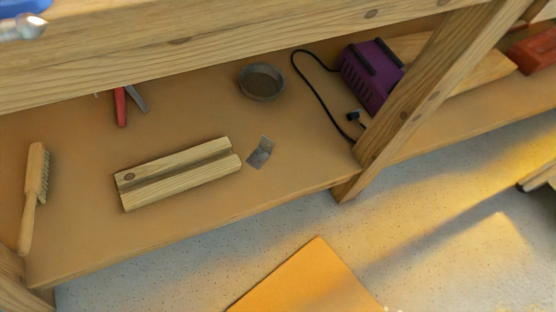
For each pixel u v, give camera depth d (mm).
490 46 634
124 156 945
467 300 995
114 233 828
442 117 1088
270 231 1074
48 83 343
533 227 1132
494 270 1047
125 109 1008
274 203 955
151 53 361
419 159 1253
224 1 277
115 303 939
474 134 1148
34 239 810
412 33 1309
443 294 1000
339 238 1074
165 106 1048
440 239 1091
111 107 1035
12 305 776
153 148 964
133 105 1043
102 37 263
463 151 1284
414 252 1063
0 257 660
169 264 1002
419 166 1236
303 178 939
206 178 897
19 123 985
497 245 1091
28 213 772
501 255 1074
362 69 1055
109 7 246
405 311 969
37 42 246
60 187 885
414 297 991
